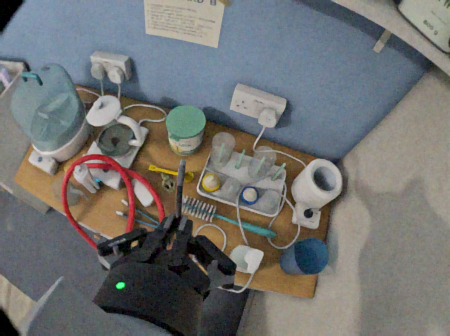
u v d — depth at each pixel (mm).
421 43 241
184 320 119
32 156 628
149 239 206
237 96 670
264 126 727
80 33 584
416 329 243
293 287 658
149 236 211
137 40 594
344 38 444
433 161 361
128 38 591
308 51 510
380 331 325
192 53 607
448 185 304
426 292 267
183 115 700
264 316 995
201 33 539
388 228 453
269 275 664
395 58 429
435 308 229
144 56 649
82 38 604
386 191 507
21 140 904
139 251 182
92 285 1228
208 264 212
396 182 476
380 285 400
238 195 727
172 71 686
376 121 624
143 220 671
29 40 612
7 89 682
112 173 672
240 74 637
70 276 1212
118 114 584
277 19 458
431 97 391
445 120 338
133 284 123
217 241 684
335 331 466
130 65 690
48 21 529
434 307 232
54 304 55
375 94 545
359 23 396
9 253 1124
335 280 586
